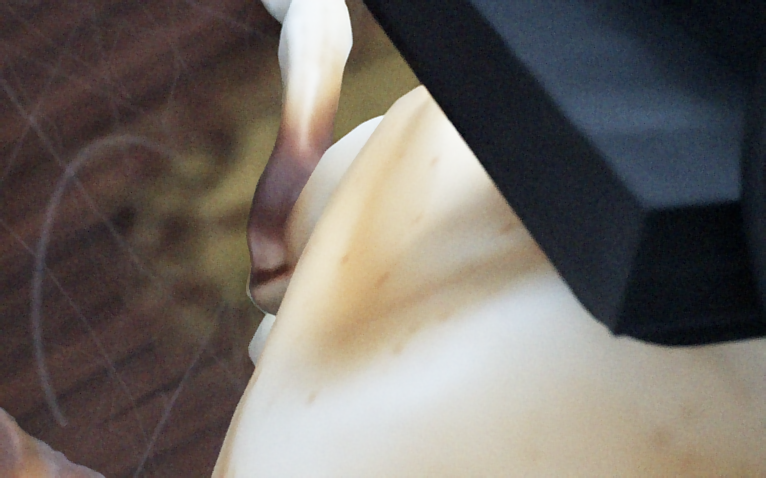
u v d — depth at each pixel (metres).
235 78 0.193
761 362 0.074
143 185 0.197
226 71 0.192
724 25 0.053
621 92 0.050
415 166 0.100
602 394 0.074
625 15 0.056
